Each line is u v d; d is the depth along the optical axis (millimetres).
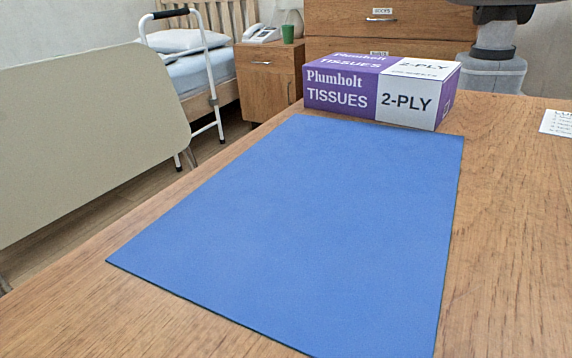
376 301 215
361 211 297
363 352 186
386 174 349
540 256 242
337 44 1639
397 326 199
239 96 2300
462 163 365
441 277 229
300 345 192
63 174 511
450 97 475
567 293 213
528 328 194
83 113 525
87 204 1652
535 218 279
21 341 204
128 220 307
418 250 252
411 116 447
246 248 264
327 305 214
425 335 193
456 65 464
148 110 621
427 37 1428
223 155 412
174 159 1857
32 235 1460
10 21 1849
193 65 1918
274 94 2026
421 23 1412
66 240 1419
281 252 258
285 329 201
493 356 181
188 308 220
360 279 231
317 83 509
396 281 228
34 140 474
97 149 550
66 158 512
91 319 216
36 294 236
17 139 456
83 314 219
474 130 437
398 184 332
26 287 242
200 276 241
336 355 185
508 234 264
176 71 1817
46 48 2039
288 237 273
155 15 1522
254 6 2203
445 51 1421
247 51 1963
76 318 217
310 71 506
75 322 214
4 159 447
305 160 385
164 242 275
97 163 553
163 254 263
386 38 1515
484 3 863
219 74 2101
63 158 508
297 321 205
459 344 189
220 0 2309
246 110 2201
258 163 385
